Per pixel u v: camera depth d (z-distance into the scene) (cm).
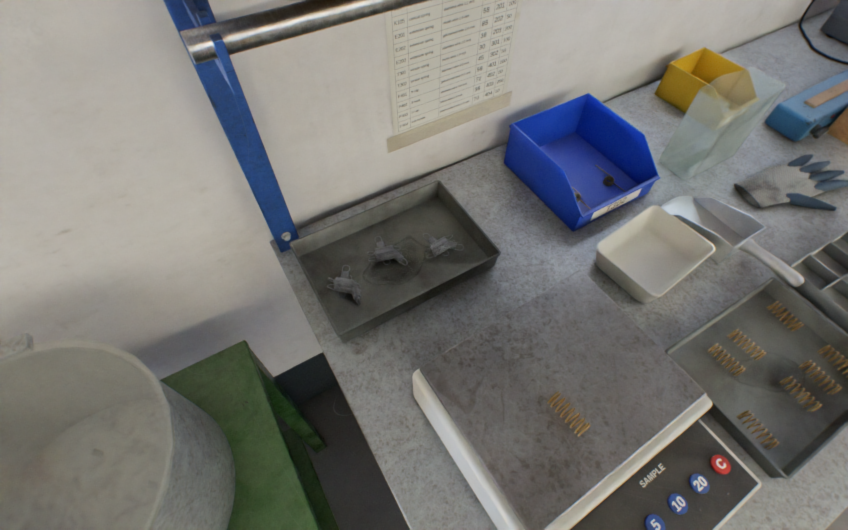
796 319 68.4
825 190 86.1
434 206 84.1
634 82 106.6
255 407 69.9
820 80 110.1
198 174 63.4
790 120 93.9
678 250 78.2
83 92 48.7
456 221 82.0
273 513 61.5
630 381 53.2
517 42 77.2
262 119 62.4
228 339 96.0
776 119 96.2
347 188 81.4
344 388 63.7
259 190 65.0
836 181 86.1
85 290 67.6
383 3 39.2
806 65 114.0
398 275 74.9
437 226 81.3
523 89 87.1
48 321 68.2
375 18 60.3
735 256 78.2
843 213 84.4
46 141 50.3
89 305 70.0
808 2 124.0
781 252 78.8
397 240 79.3
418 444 59.4
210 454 57.6
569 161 91.4
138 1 45.5
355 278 74.5
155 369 90.3
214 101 52.1
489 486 47.8
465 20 68.0
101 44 46.4
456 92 78.0
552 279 75.0
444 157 89.6
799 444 59.8
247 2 50.7
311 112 65.7
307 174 74.0
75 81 47.6
